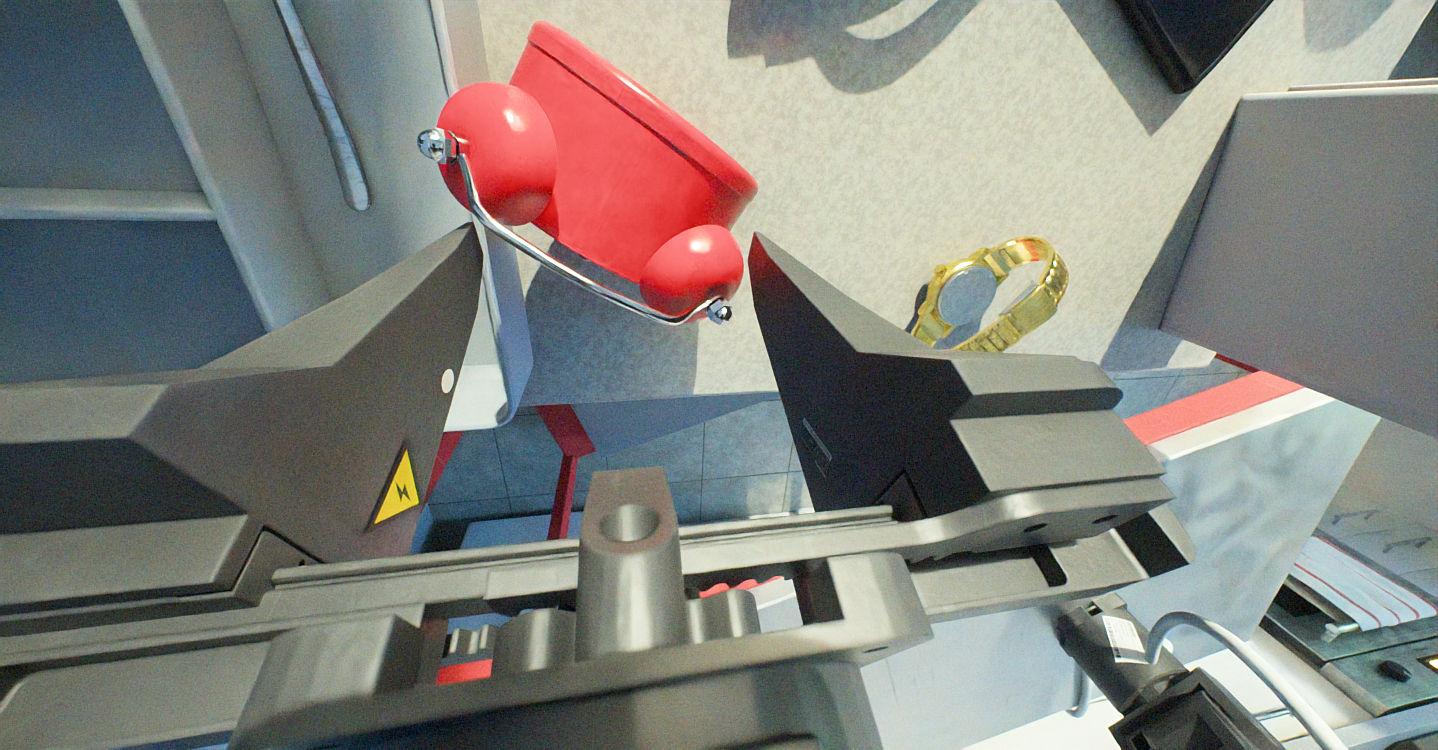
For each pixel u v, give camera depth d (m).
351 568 0.058
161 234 0.168
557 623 0.051
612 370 0.232
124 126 0.152
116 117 0.151
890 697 0.392
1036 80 0.204
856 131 0.200
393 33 0.154
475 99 0.095
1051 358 0.065
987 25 0.190
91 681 0.050
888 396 0.076
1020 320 0.204
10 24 0.137
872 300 0.241
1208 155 0.239
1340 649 1.151
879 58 0.189
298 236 0.170
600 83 0.105
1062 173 0.228
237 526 0.052
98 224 0.163
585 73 0.106
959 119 0.206
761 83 0.185
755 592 0.307
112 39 0.142
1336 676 1.109
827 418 0.096
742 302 0.228
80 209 0.133
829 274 0.230
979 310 0.242
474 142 0.096
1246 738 0.276
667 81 0.178
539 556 0.063
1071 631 0.375
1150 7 0.190
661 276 0.116
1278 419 0.308
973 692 0.419
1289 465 0.337
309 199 0.171
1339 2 0.214
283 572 0.057
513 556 0.062
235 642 0.053
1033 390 0.060
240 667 0.053
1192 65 0.204
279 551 0.058
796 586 0.072
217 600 0.051
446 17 0.125
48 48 0.141
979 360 0.063
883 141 0.204
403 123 0.166
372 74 0.158
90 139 0.152
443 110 0.100
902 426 0.073
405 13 0.152
